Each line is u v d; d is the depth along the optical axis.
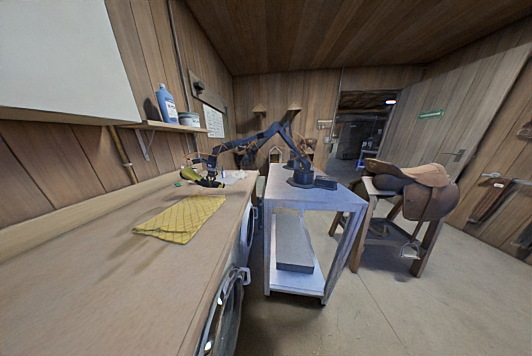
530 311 0.713
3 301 0.210
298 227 1.253
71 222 0.406
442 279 0.936
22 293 0.224
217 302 0.382
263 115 2.284
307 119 2.253
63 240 0.361
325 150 2.428
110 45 0.361
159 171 0.776
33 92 0.239
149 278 0.258
